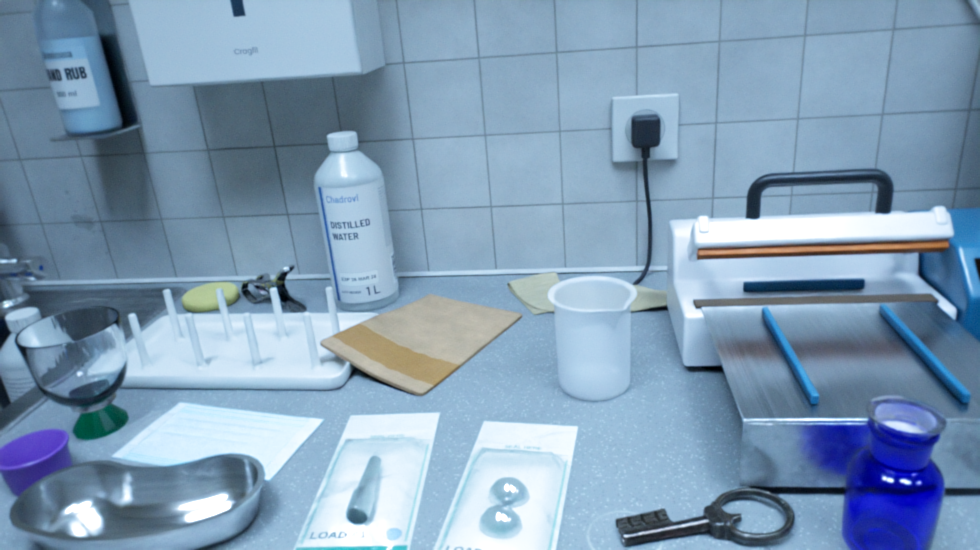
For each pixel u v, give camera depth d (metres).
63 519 0.595
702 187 0.949
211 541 0.545
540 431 0.660
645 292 0.913
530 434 0.657
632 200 0.967
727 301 0.723
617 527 0.538
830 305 0.698
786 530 0.507
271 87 0.969
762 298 0.723
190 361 0.841
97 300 1.051
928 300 0.691
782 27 0.862
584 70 0.910
